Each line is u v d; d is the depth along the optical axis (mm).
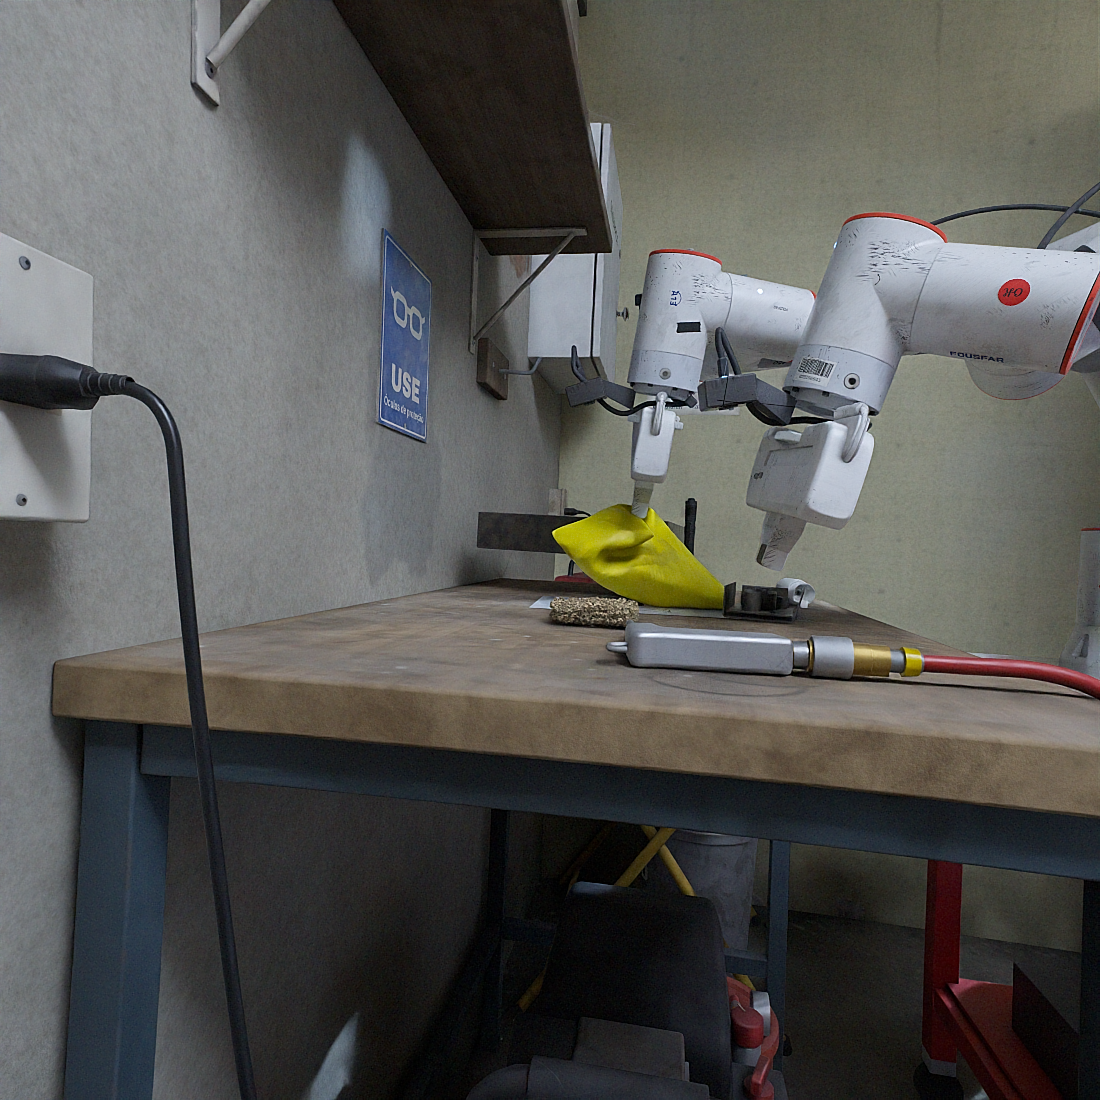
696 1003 672
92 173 396
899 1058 1367
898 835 324
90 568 404
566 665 424
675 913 794
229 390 517
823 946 1724
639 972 708
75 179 385
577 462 1960
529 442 1559
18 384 302
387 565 814
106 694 374
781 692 374
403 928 929
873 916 1853
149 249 437
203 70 473
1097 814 299
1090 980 329
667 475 1920
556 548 992
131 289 424
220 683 363
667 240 1911
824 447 520
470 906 1257
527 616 686
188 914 504
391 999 901
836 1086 1287
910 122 1810
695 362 780
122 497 424
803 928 1799
